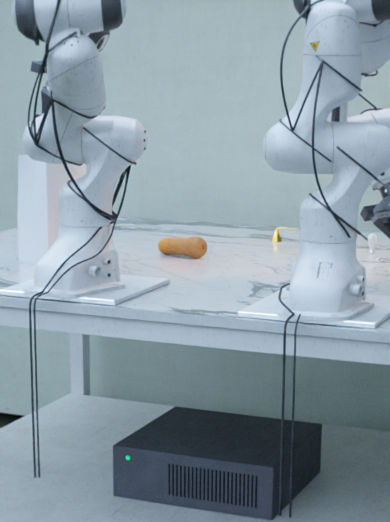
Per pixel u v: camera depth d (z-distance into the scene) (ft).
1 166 13.342
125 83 12.554
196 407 12.893
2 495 9.751
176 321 7.784
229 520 9.260
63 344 13.425
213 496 9.413
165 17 12.241
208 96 12.208
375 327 7.327
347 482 10.102
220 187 12.333
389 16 7.518
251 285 8.717
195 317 7.726
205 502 9.450
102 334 8.050
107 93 12.658
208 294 8.381
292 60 11.784
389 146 7.532
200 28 12.110
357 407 12.155
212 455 9.446
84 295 8.112
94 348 13.272
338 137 7.508
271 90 11.927
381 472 10.345
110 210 8.395
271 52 11.856
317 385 12.289
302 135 7.485
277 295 8.166
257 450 9.570
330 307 7.438
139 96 12.516
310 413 12.374
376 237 10.112
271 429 10.118
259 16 11.838
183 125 12.375
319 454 10.288
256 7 11.833
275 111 11.950
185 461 9.453
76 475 10.257
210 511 9.448
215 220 12.420
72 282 8.116
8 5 12.951
